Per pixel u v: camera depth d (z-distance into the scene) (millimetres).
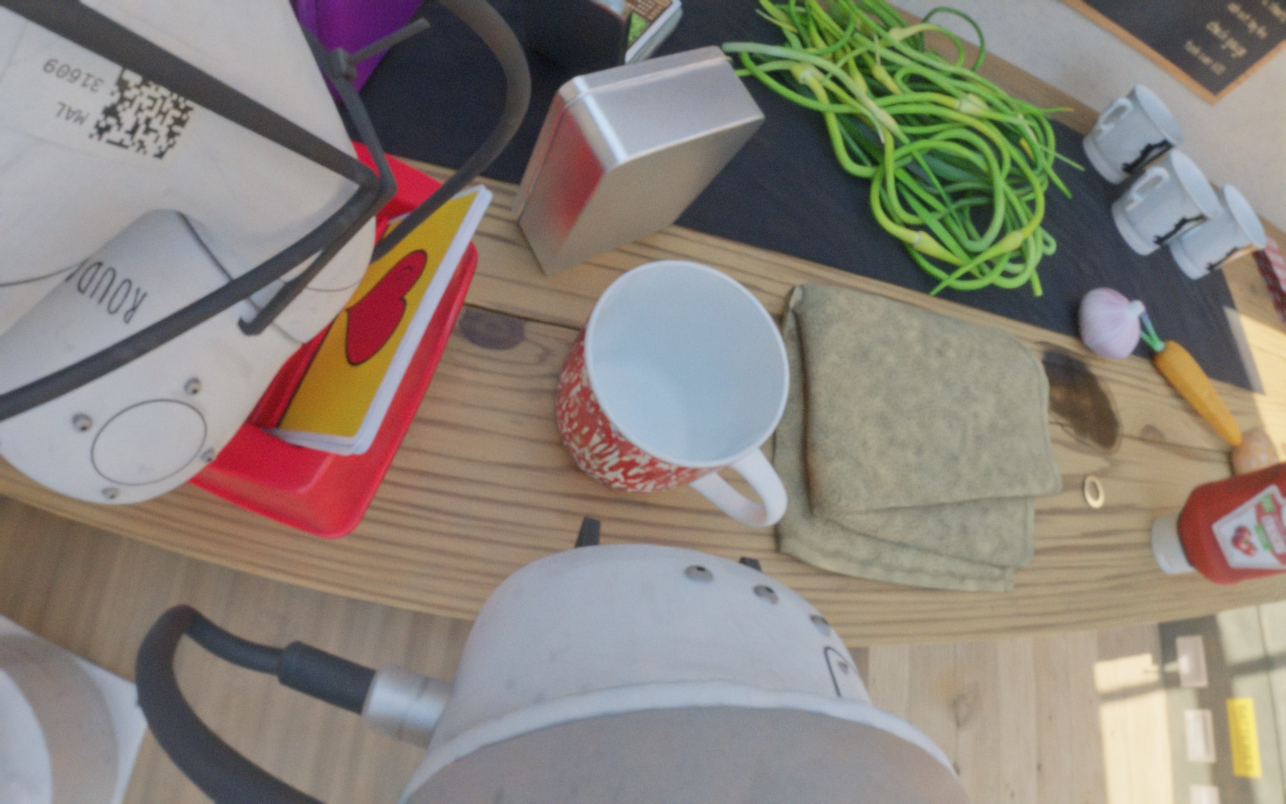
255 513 242
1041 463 346
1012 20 612
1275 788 912
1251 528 309
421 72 381
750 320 265
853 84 447
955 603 316
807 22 521
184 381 125
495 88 391
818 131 466
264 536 239
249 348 139
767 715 53
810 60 454
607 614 85
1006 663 1225
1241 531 315
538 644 81
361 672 80
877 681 1134
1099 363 455
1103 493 390
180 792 232
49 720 187
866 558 307
